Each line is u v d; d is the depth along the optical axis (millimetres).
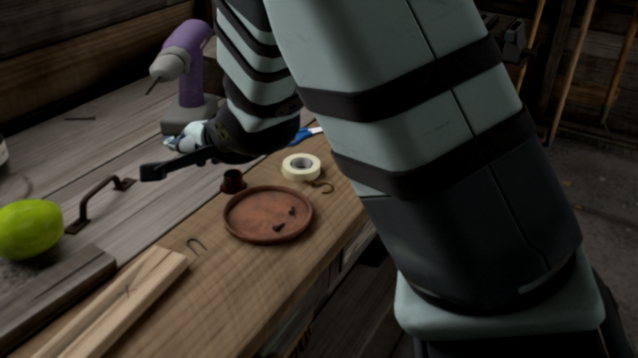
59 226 645
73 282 599
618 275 1642
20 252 616
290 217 734
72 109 986
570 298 234
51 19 961
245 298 610
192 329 570
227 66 383
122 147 879
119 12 1089
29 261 648
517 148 238
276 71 333
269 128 447
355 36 208
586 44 2275
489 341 256
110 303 575
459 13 230
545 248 233
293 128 463
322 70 227
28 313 559
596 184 2068
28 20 924
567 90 2215
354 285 1307
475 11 236
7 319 551
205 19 1272
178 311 590
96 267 620
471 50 228
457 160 221
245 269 649
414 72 216
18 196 757
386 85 211
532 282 230
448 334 244
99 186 730
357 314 1230
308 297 749
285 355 1059
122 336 559
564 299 234
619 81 2274
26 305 568
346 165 256
